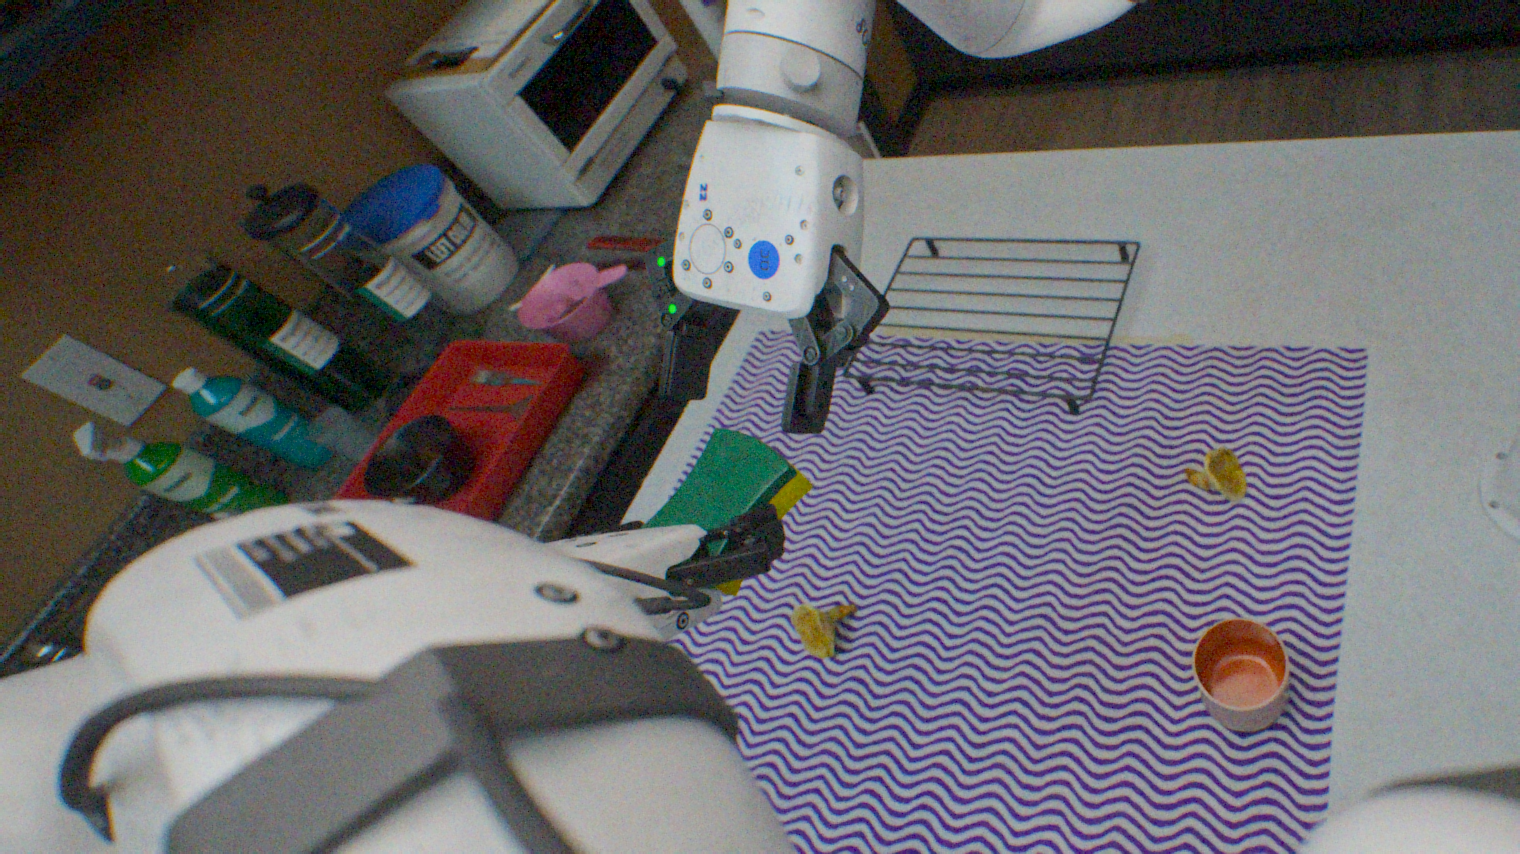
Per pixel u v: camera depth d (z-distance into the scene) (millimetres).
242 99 1170
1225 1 2374
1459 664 693
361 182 1319
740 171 428
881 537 916
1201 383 916
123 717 120
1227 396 898
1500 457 777
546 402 1093
